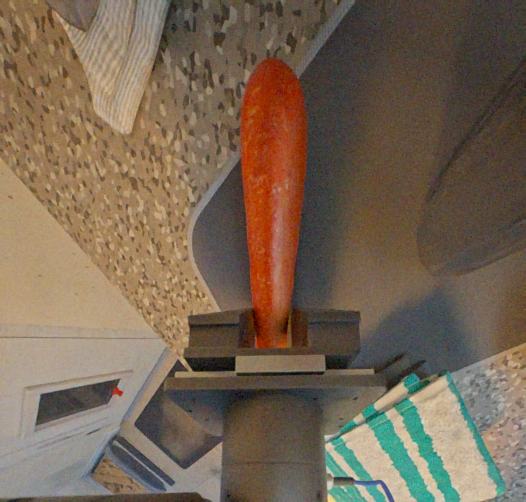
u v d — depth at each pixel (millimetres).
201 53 108
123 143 133
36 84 127
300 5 95
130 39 105
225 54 106
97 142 135
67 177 149
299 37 99
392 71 97
